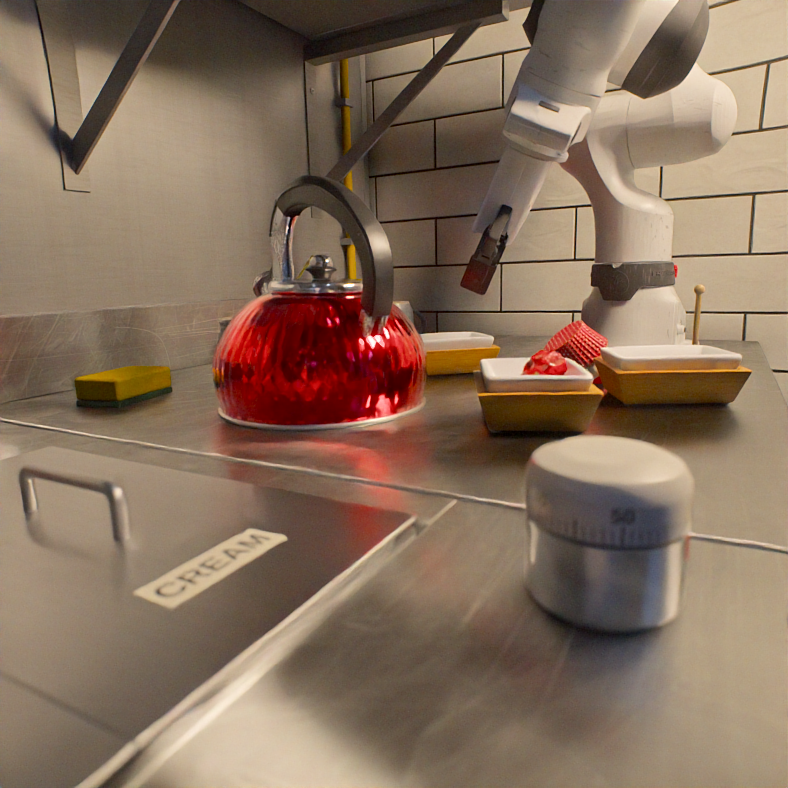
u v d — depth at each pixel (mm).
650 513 208
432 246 1328
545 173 622
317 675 200
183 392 716
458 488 370
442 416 558
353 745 169
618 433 485
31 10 700
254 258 1052
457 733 173
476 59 1213
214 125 951
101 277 795
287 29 1087
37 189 711
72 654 203
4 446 496
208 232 955
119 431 536
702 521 313
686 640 213
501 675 198
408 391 557
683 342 971
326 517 314
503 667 202
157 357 862
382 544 282
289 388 511
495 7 949
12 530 307
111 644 208
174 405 642
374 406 532
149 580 253
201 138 929
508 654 209
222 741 172
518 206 628
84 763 157
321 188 551
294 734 174
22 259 701
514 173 613
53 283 737
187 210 915
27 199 702
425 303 1361
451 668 202
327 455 446
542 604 233
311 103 1159
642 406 577
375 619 232
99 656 201
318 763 163
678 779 156
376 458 435
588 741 168
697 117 790
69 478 304
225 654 201
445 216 1304
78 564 268
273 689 194
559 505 219
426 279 1349
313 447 468
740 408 558
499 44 1184
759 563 267
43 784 153
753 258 1042
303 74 1137
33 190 707
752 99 1004
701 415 536
